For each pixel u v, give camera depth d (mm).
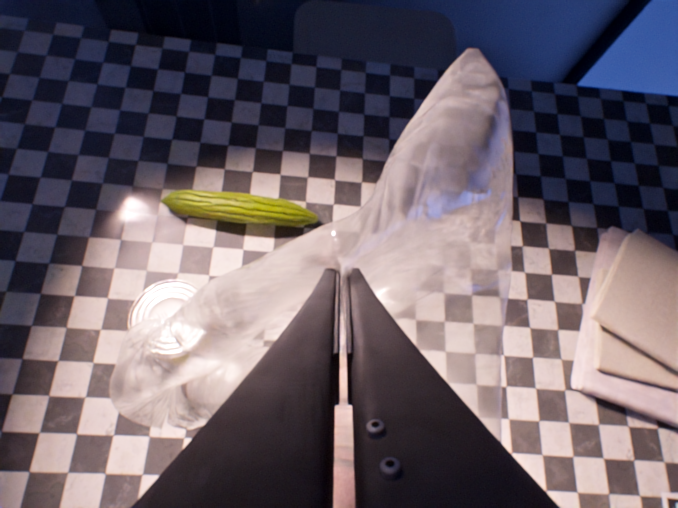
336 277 138
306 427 76
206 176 616
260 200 572
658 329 546
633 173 692
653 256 578
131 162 611
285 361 94
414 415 78
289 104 667
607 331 564
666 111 738
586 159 692
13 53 645
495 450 71
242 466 68
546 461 543
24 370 515
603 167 690
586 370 557
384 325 108
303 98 673
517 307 602
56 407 507
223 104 655
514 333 590
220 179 617
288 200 617
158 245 578
